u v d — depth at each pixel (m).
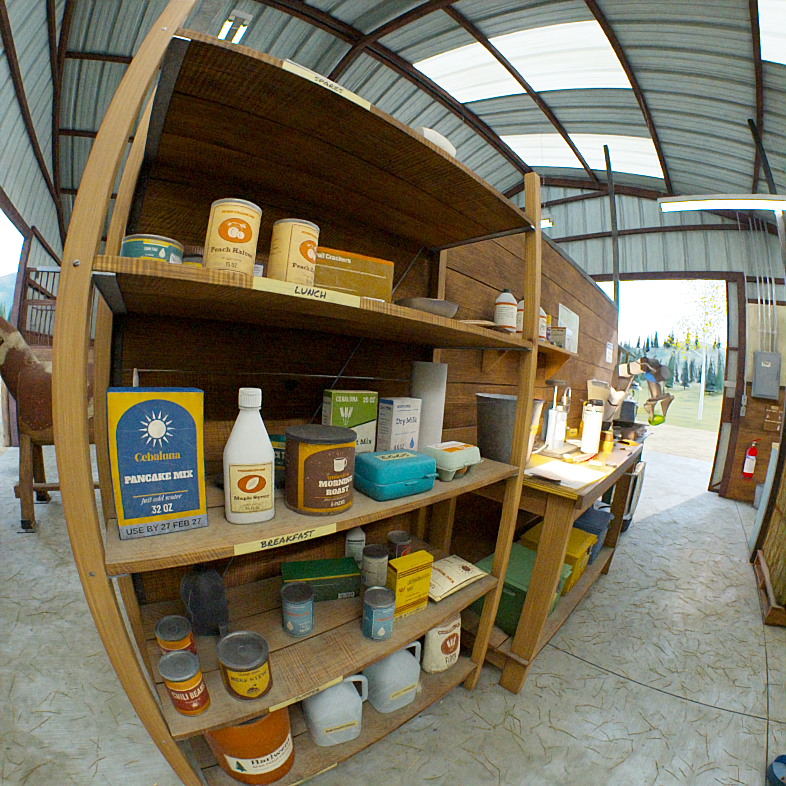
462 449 0.813
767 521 1.485
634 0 0.919
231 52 0.305
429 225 0.960
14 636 0.638
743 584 1.323
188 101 0.395
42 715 0.409
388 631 0.692
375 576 0.890
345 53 2.665
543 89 2.600
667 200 1.966
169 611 0.651
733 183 2.279
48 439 1.606
